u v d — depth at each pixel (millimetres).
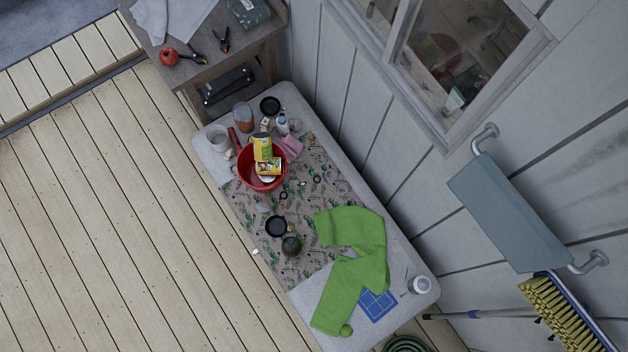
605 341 1084
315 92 2216
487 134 1084
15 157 2650
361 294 1893
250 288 2460
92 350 2363
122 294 2443
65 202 2579
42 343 2370
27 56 2743
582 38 742
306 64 2081
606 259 994
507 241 1162
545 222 1126
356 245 1940
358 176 2045
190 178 2627
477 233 1503
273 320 2415
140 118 2727
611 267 1002
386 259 1937
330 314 1870
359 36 1496
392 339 2363
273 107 2121
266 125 1989
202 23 1903
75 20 2808
